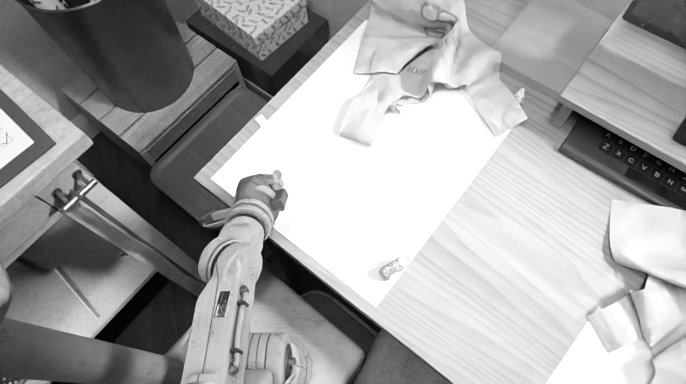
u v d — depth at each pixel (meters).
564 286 0.730
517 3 0.953
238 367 0.501
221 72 1.480
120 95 1.348
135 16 1.145
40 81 1.461
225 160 0.836
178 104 1.438
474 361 0.692
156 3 1.202
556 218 0.774
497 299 0.726
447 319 0.717
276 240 0.775
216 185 0.818
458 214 0.782
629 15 0.700
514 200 0.788
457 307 0.723
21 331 0.455
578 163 0.811
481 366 0.689
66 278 1.266
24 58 1.382
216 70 1.483
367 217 0.783
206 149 1.414
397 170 0.815
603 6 0.935
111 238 0.932
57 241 1.311
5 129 0.682
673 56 0.775
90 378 0.579
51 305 1.242
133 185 1.649
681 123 0.718
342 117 0.860
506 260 0.749
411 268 0.749
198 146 1.419
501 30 0.928
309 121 0.859
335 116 0.862
